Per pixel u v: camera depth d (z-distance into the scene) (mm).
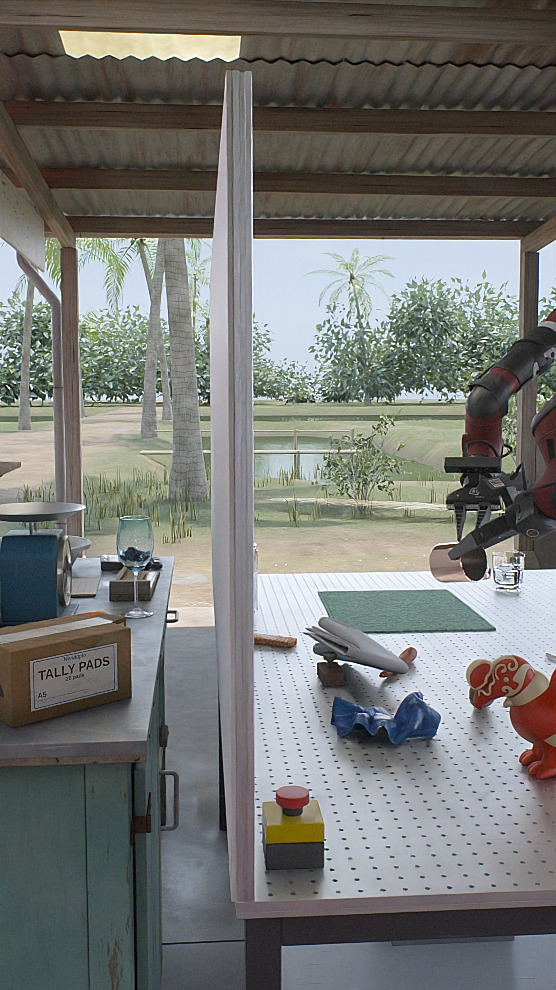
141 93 3777
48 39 3283
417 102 3860
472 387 2276
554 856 1157
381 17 3002
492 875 1112
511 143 4404
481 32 3030
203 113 3849
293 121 3880
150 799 1629
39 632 1582
